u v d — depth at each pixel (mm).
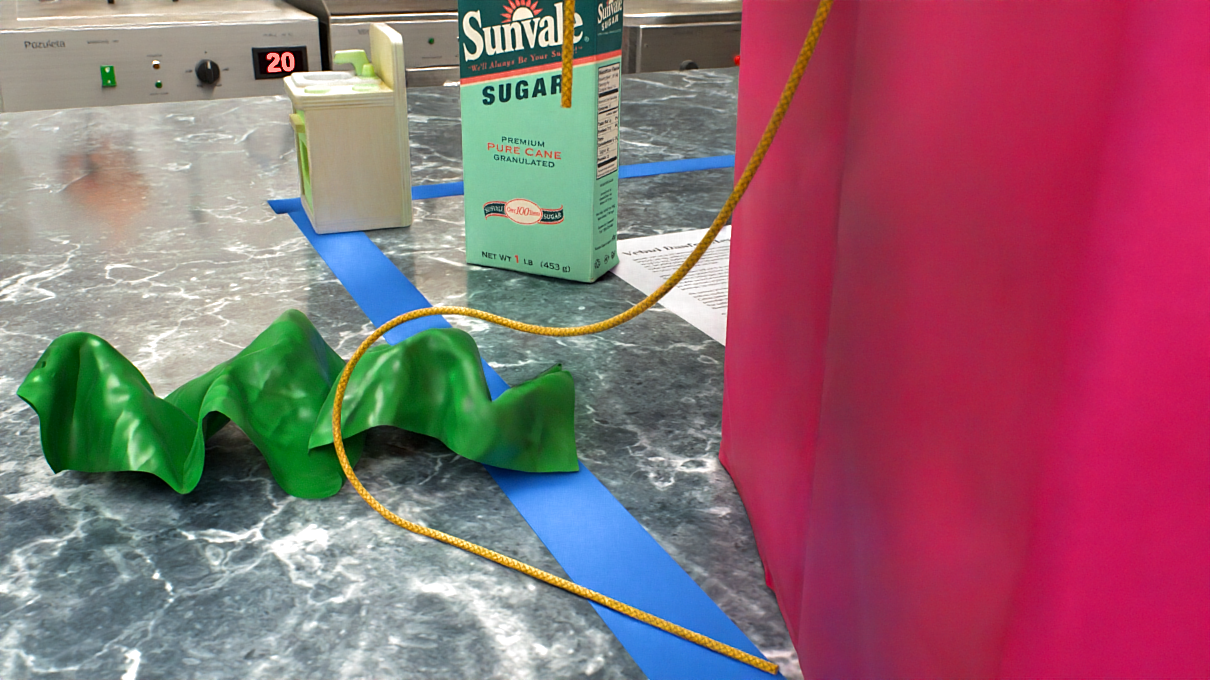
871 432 250
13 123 1078
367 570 387
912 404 227
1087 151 155
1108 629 178
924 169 213
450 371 442
